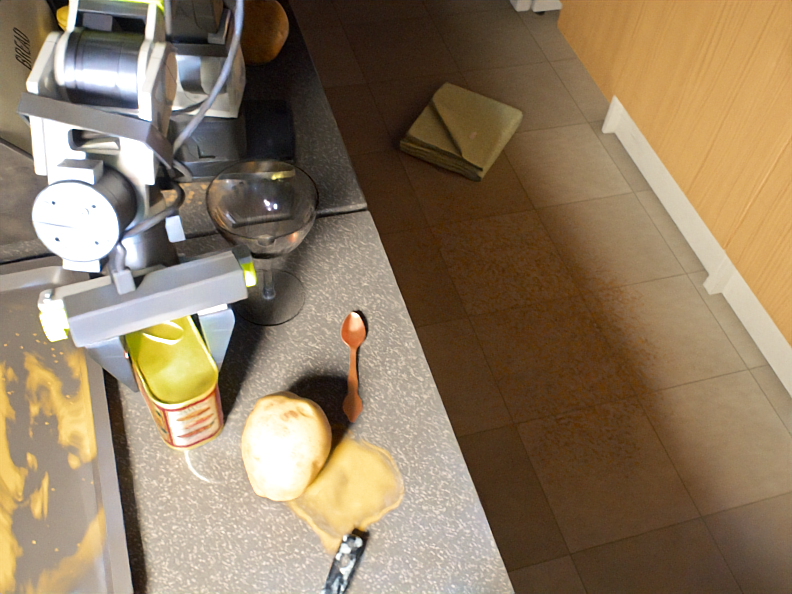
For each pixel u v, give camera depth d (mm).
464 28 2714
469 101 2407
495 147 2298
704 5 1877
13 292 799
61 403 730
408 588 660
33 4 960
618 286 2080
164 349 684
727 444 1823
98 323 569
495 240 2141
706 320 2036
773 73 1709
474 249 2115
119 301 572
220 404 706
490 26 2733
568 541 1653
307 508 694
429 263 2072
